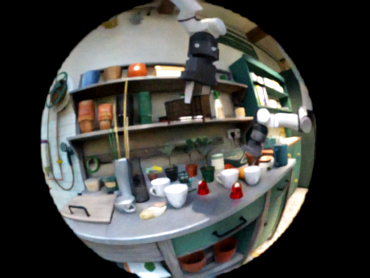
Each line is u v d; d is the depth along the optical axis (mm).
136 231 292
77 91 554
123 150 851
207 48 262
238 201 391
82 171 679
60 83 462
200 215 361
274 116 510
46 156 518
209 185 620
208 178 657
